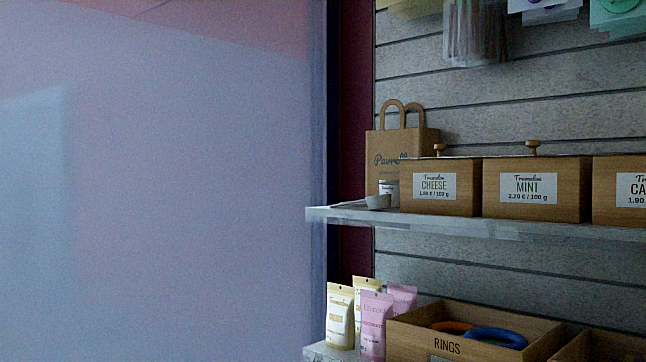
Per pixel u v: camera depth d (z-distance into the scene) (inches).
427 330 40.53
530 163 34.89
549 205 34.09
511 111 46.27
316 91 58.56
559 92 43.41
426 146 49.03
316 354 46.93
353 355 46.38
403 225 53.08
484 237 48.29
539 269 44.84
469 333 41.05
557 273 43.82
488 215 37.04
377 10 56.56
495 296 47.67
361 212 43.66
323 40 58.38
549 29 43.89
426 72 52.54
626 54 39.98
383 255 56.50
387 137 51.03
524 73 45.41
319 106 58.92
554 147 43.77
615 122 40.58
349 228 60.75
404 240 54.54
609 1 35.45
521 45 45.55
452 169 38.95
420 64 52.74
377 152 51.93
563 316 43.56
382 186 46.63
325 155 58.98
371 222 48.83
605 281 41.51
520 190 35.37
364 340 45.85
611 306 41.05
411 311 45.83
